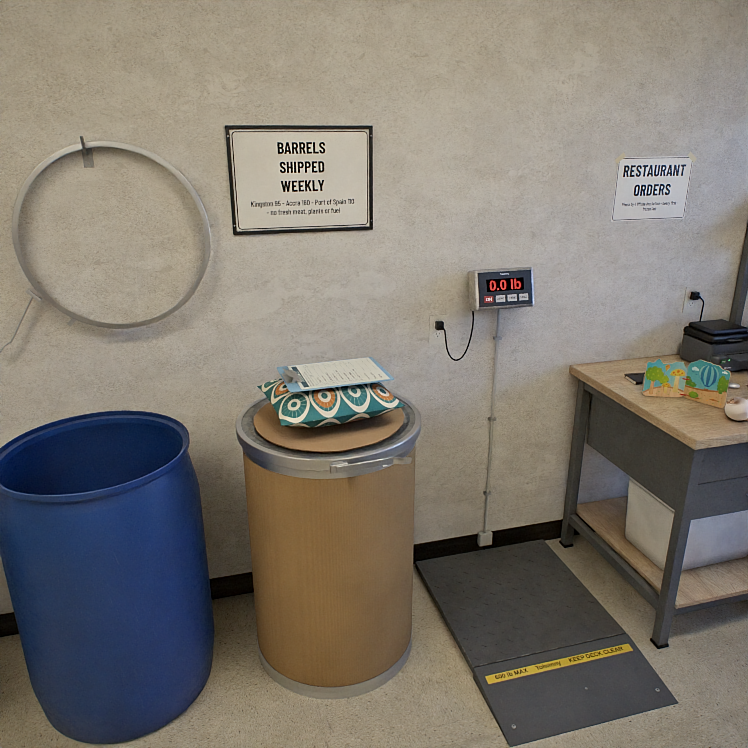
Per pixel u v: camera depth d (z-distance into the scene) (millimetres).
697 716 2094
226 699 2161
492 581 2659
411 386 2552
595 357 2741
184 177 2043
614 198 2516
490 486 2817
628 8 2287
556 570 2725
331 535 1945
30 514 1723
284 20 2010
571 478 2836
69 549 1730
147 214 2088
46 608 1799
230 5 1958
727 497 2206
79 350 2170
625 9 2285
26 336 2111
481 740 2013
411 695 2175
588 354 2727
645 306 2724
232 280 2230
